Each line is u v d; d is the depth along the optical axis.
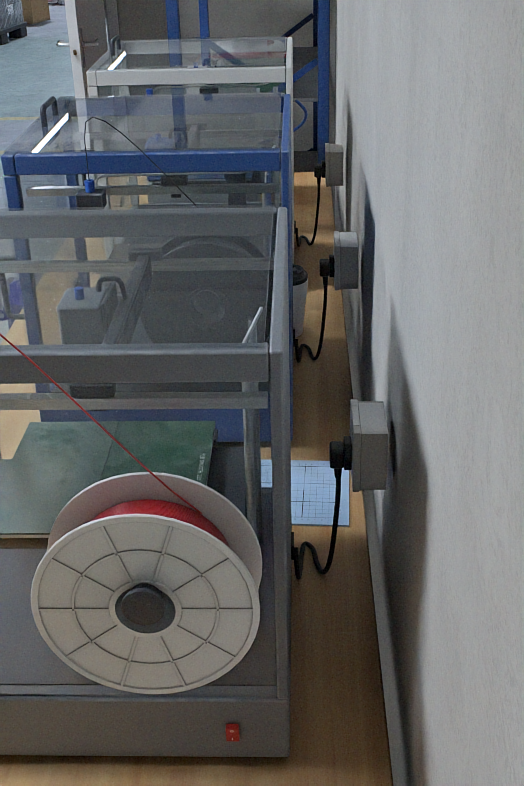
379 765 1.066
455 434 0.734
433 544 0.862
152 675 0.893
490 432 0.598
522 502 0.512
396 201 1.171
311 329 2.068
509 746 0.549
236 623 0.861
